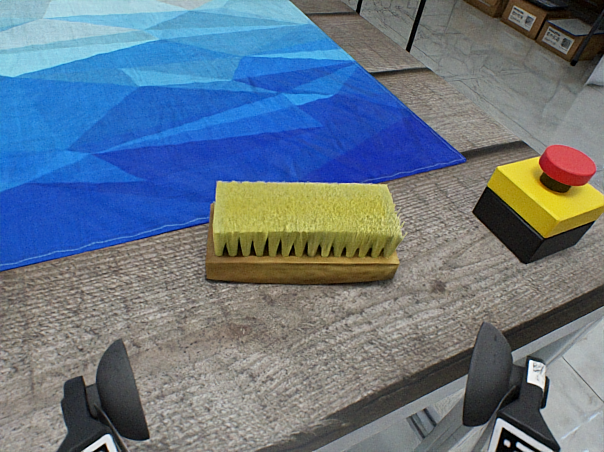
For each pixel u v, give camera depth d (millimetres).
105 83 469
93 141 400
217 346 279
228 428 246
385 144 468
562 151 357
